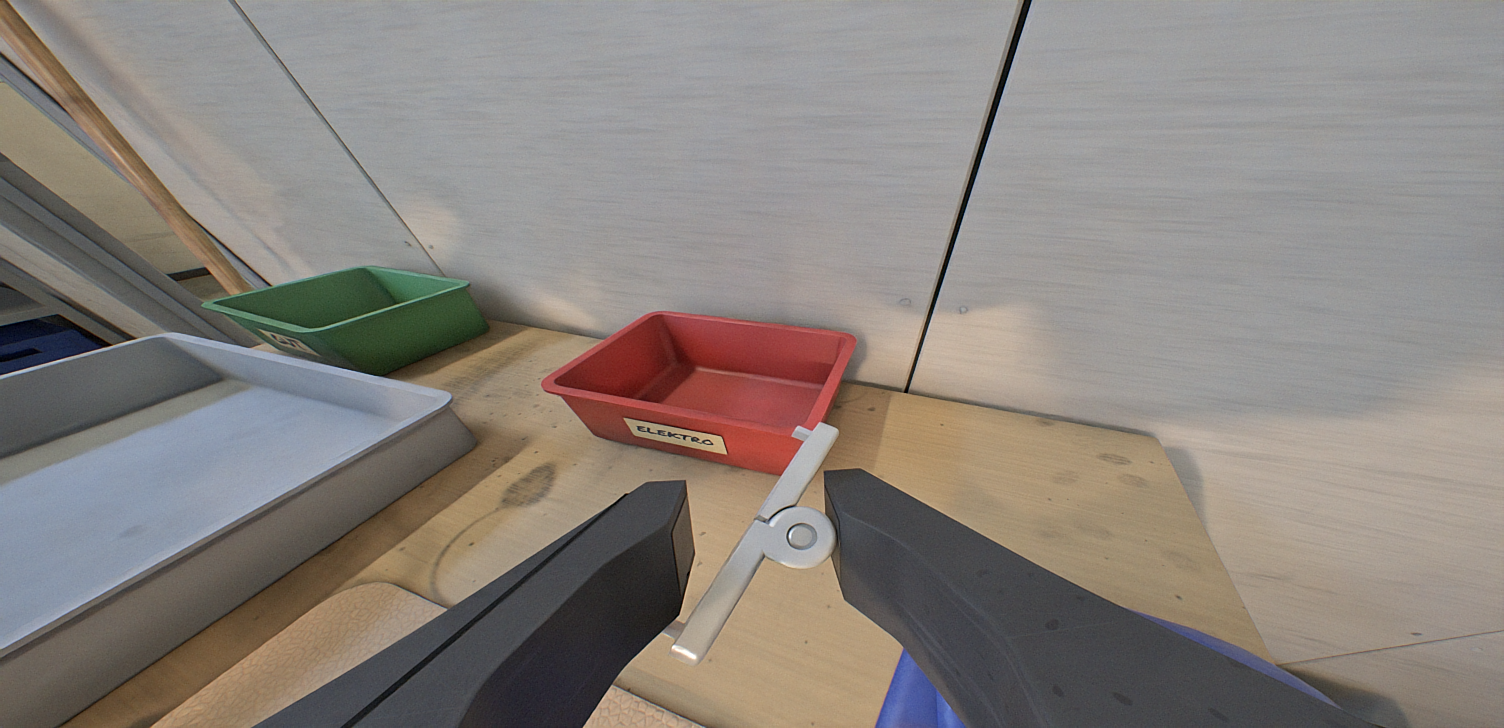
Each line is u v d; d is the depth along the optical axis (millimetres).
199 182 566
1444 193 201
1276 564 435
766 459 292
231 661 208
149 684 200
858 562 73
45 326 1510
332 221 532
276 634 219
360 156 427
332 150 433
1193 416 337
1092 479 309
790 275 363
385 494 283
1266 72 191
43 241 1005
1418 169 198
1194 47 193
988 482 307
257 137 457
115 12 390
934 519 70
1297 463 338
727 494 298
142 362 389
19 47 413
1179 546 261
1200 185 228
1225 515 407
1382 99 186
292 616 227
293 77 382
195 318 1239
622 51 273
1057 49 207
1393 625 447
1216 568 248
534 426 365
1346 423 300
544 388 292
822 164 285
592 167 347
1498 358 243
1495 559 344
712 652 210
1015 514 282
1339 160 204
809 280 360
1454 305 231
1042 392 368
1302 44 182
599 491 301
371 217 498
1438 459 298
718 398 396
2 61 495
